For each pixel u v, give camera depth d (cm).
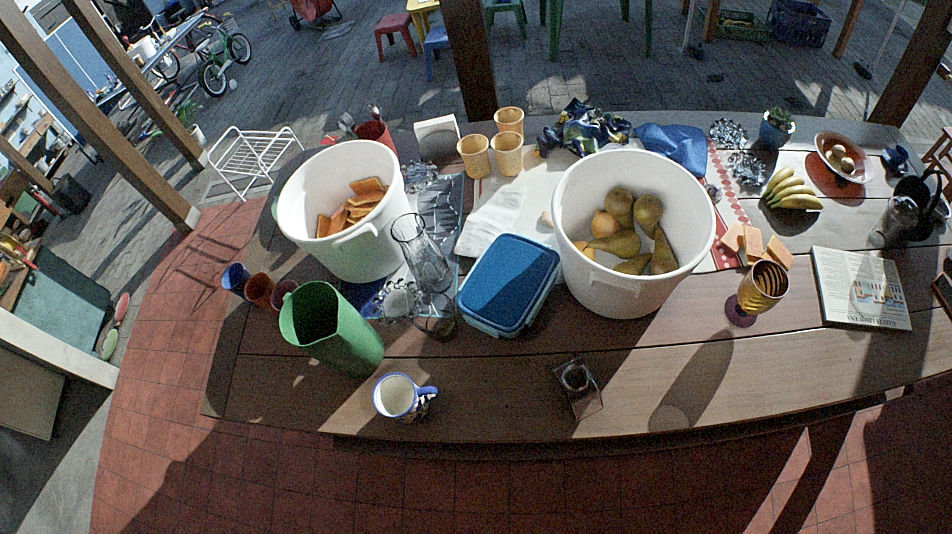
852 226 75.4
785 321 68.3
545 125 107.9
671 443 87.9
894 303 62.4
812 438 112.7
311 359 81.9
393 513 128.3
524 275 76.7
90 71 296.4
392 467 137.6
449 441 70.2
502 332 72.2
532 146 103.9
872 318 62.4
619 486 121.7
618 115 106.1
